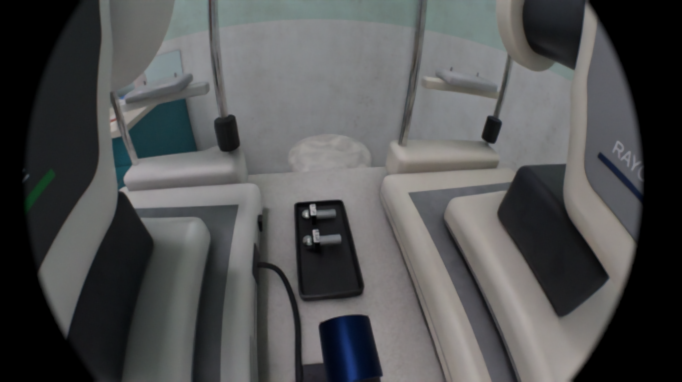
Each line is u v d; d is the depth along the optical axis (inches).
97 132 2.94
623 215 2.19
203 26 34.71
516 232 6.99
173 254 6.52
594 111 2.89
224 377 4.90
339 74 45.95
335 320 4.67
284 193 15.06
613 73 2.03
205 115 46.31
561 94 14.36
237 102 46.10
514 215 7.14
